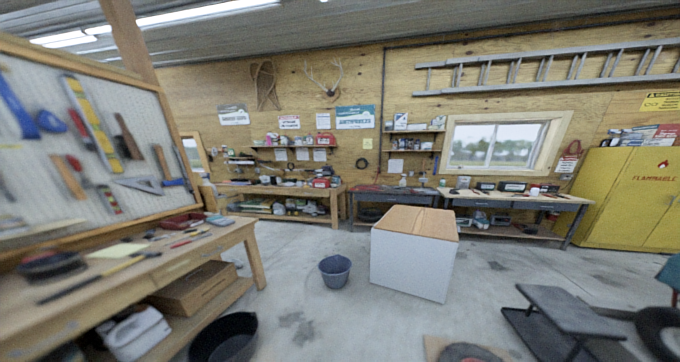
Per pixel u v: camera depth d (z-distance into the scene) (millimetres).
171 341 1022
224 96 3017
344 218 3335
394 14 1894
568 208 2093
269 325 1284
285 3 1739
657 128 1919
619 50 1918
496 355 1080
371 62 2443
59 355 732
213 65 2868
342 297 1535
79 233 911
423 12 1868
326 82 2639
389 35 2207
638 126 2069
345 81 2587
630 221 2095
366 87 2562
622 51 1901
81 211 924
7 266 775
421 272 1449
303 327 1268
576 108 2204
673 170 1855
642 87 2029
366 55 2425
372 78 2508
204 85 3016
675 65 1903
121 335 904
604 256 2153
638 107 2094
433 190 2605
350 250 2284
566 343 1096
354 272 1860
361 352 1110
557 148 2371
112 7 1003
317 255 2171
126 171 1067
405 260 1471
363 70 2495
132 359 919
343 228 2959
